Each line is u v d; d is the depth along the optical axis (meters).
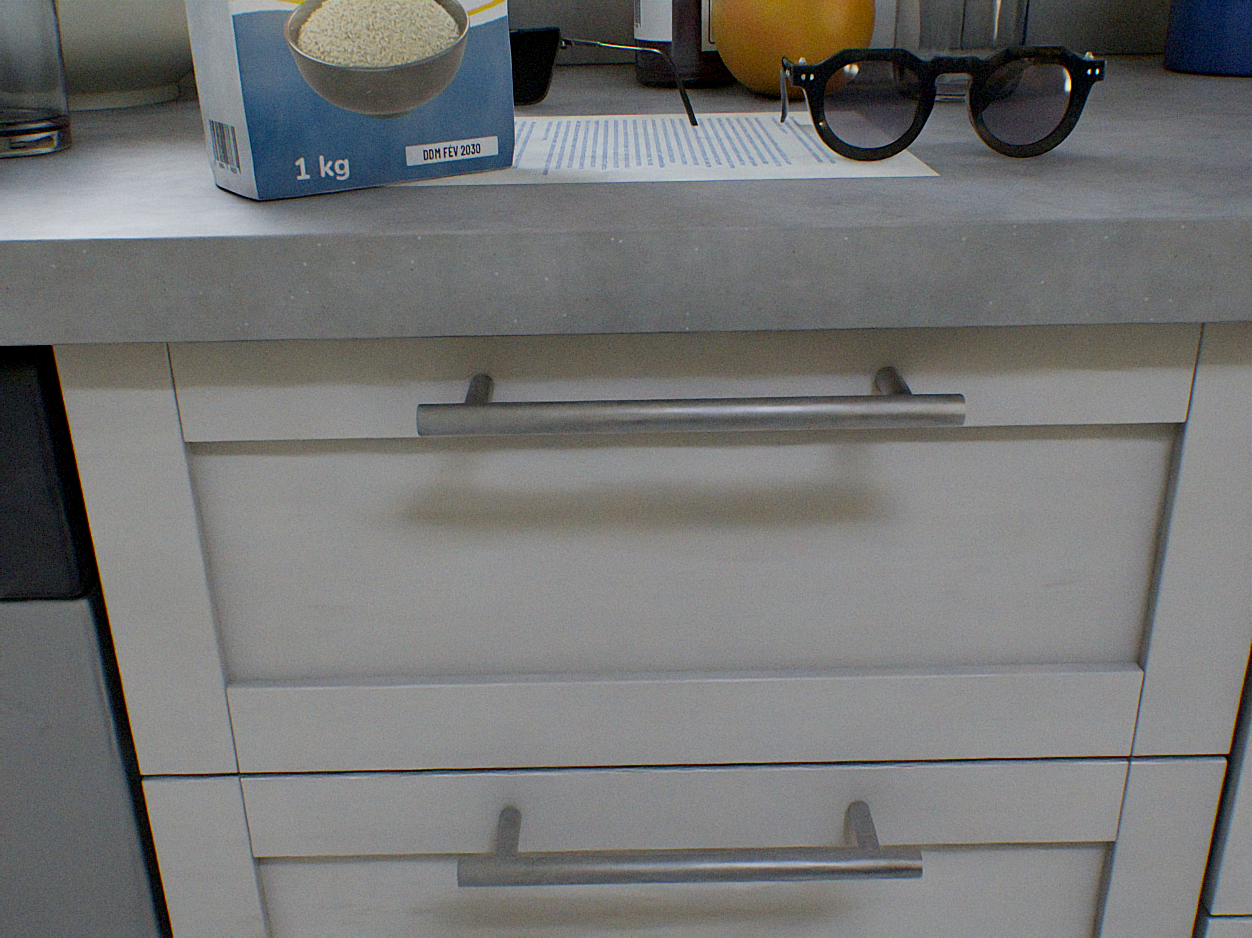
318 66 0.504
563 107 0.770
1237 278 0.464
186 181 0.559
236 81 0.492
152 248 0.457
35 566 0.527
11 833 0.585
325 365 0.496
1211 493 0.520
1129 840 0.590
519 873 0.541
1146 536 0.537
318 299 0.465
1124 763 0.574
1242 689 0.558
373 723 0.562
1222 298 0.467
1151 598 0.546
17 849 0.589
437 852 0.590
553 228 0.457
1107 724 0.565
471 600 0.547
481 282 0.463
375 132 0.527
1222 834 0.588
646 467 0.523
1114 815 0.585
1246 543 0.530
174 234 0.459
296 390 0.500
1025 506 0.531
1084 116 0.695
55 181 0.565
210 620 0.541
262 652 0.556
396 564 0.540
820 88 0.561
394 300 0.465
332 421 0.505
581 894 0.611
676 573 0.542
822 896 0.612
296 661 0.558
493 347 0.494
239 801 0.578
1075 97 0.569
